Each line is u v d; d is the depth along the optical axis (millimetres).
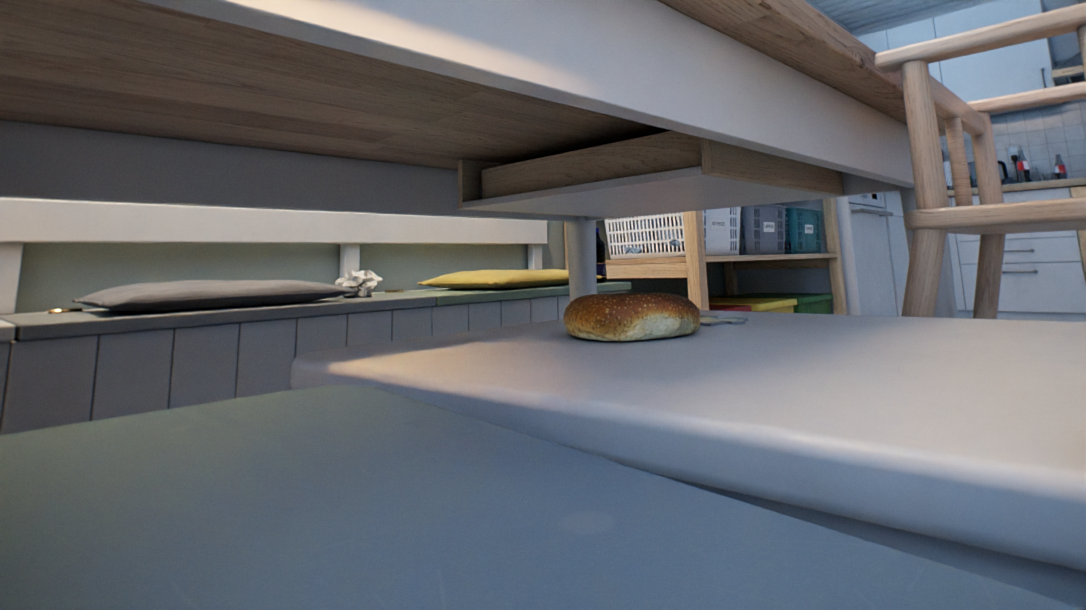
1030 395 217
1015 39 571
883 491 162
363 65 599
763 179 854
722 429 194
